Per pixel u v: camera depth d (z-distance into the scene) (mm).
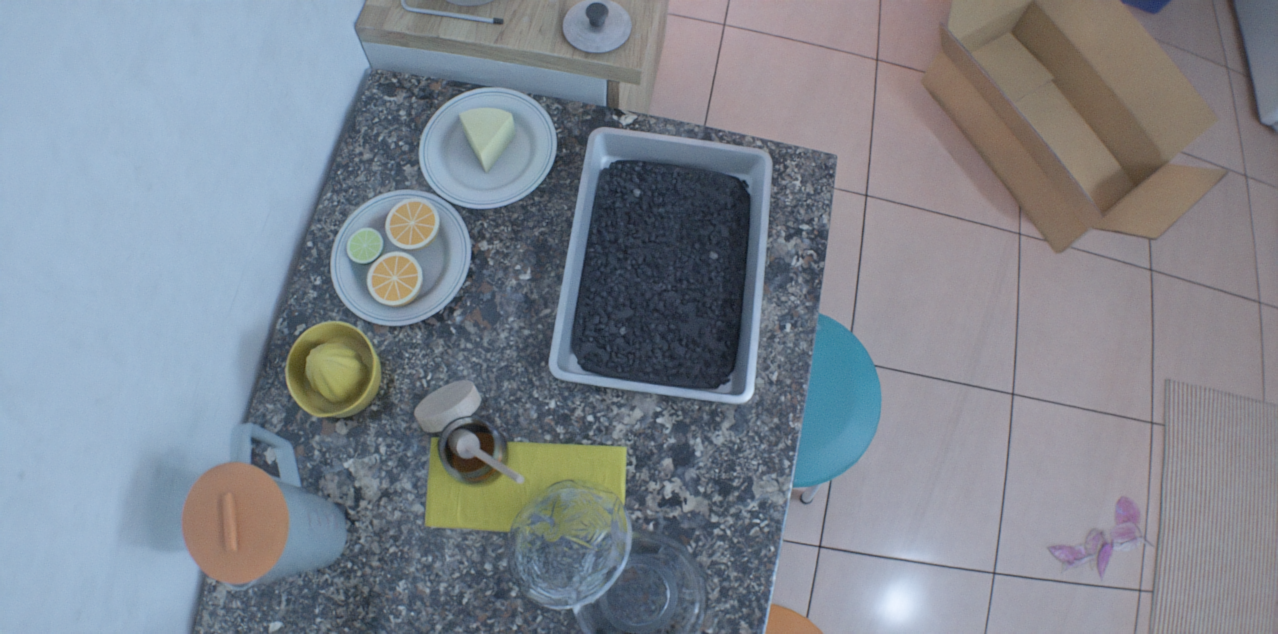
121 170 629
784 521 935
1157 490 1704
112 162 614
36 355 556
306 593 886
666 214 1036
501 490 933
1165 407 1766
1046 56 2021
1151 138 1821
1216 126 2057
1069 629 1600
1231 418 1756
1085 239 1909
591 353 980
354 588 891
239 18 761
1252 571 1630
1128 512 1683
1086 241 1907
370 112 1090
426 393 969
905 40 2077
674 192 1050
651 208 1044
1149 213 1651
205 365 852
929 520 1678
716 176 1060
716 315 997
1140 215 1664
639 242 1029
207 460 888
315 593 887
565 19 1039
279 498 707
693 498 940
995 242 1894
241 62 790
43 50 491
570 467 944
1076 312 1843
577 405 971
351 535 911
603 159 1071
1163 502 1684
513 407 967
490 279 1017
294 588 887
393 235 985
